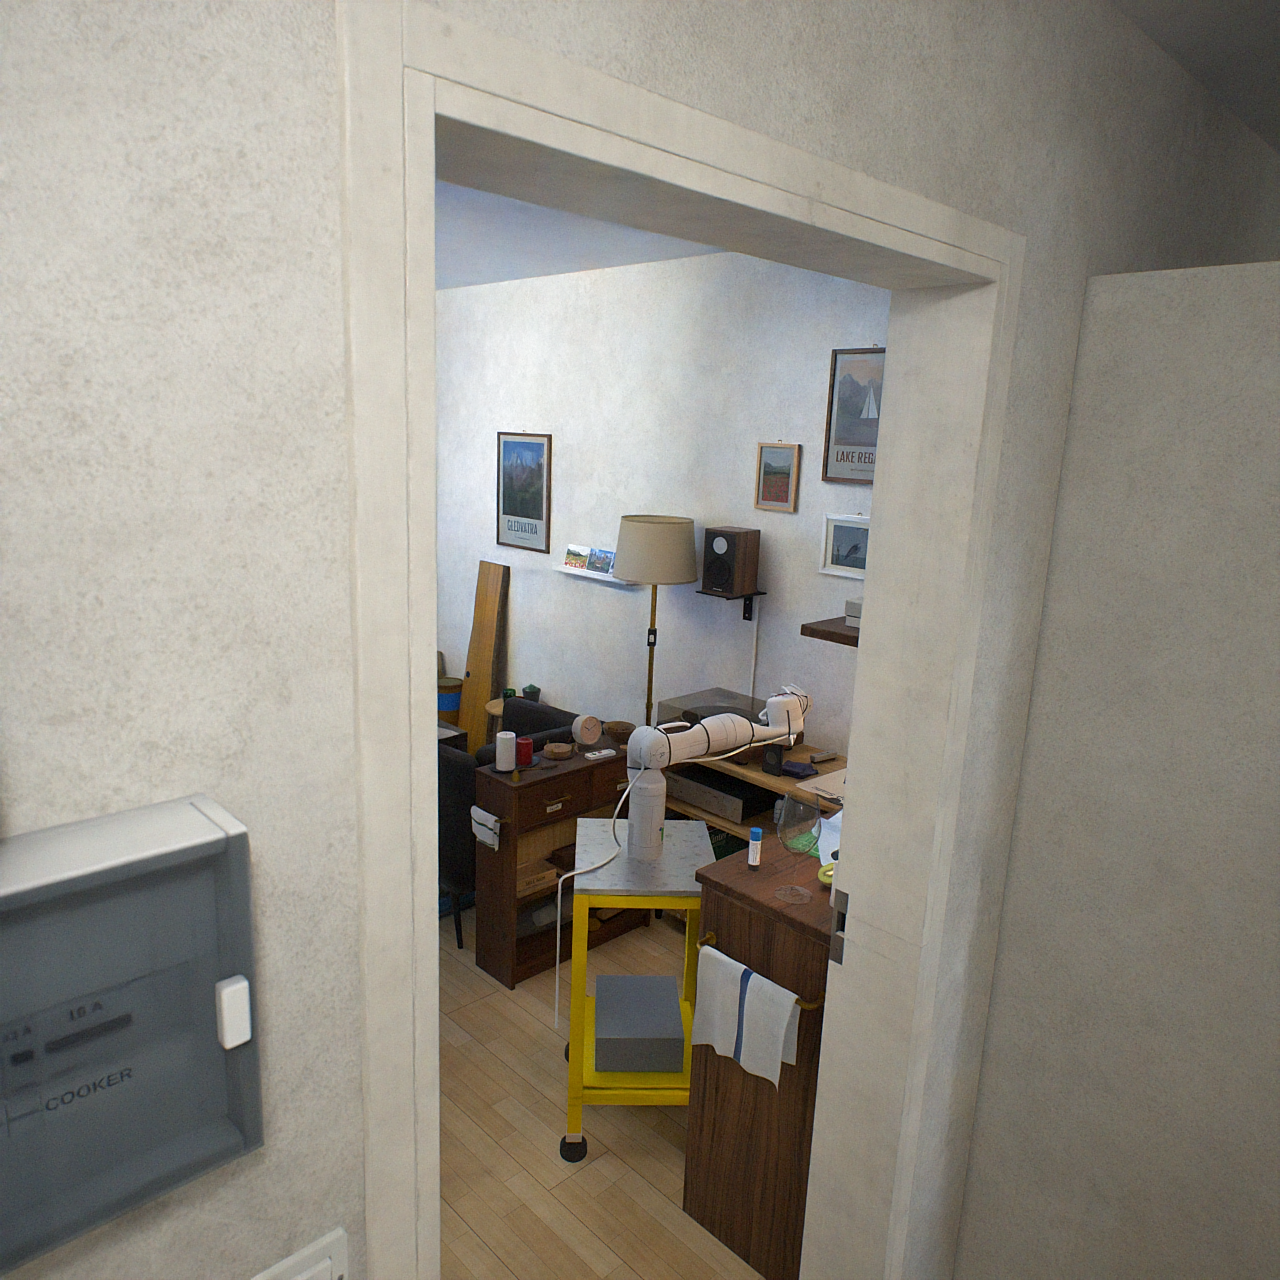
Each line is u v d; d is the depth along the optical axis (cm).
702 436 368.9
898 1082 158.2
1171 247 175.6
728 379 356.3
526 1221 222.8
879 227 108.7
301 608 69.7
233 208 61.5
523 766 313.3
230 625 66.3
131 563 61.1
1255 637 141.6
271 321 64.5
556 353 424.6
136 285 58.4
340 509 70.5
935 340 137.8
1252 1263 152.5
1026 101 129.3
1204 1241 157.4
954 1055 173.5
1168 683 151.0
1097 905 163.4
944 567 141.1
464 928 350.4
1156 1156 161.4
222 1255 75.0
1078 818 163.9
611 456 407.1
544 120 75.0
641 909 353.7
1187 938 153.6
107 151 56.1
